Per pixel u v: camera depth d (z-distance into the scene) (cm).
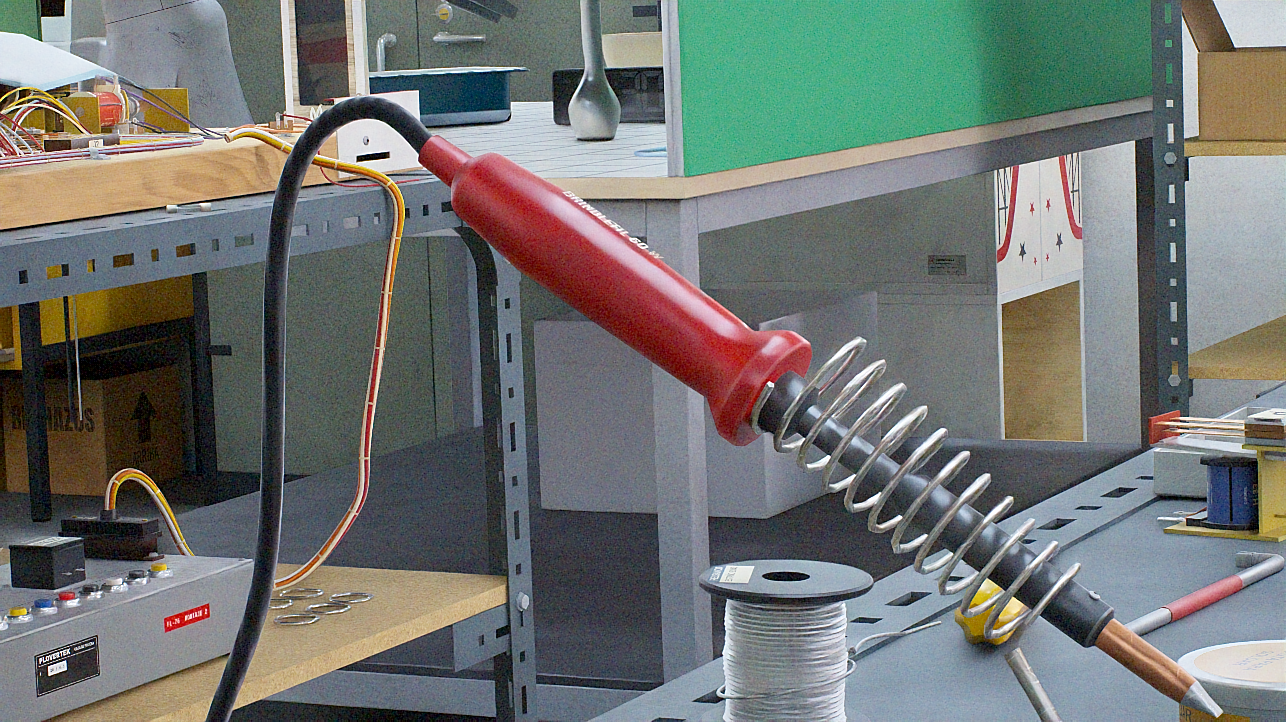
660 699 98.9
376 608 271.6
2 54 275.0
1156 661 78.6
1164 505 130.9
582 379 475.9
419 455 539.7
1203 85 422.1
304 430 630.7
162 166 249.3
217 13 465.5
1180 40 417.5
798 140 379.4
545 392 478.8
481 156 84.9
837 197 394.4
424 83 482.2
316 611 269.7
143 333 659.2
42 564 245.2
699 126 355.1
